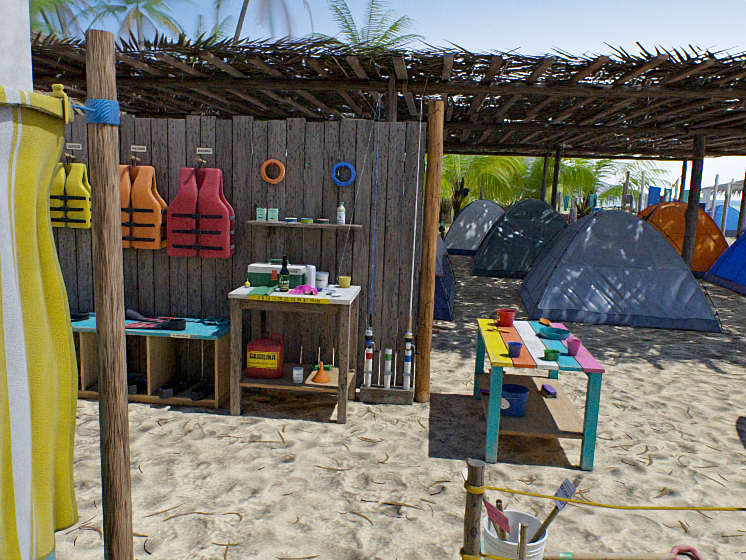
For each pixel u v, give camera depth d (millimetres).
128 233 4147
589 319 7052
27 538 1357
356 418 3914
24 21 1696
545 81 6147
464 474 2245
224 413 3914
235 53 5280
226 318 4325
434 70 5769
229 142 4129
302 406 4095
